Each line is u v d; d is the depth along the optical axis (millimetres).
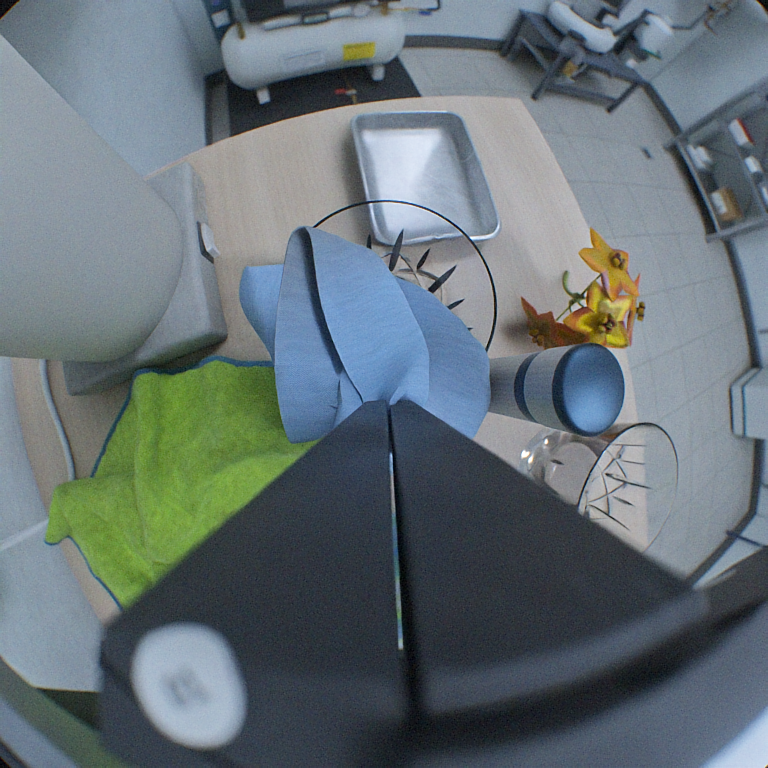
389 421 94
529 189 211
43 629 112
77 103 212
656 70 979
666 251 1210
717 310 1267
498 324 210
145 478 157
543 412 93
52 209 57
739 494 1352
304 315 116
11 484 146
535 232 212
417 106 201
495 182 208
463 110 205
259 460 192
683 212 1232
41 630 110
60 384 179
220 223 191
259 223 194
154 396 171
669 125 1228
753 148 692
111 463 184
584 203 1152
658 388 1210
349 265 121
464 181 202
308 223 197
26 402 173
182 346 164
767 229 883
